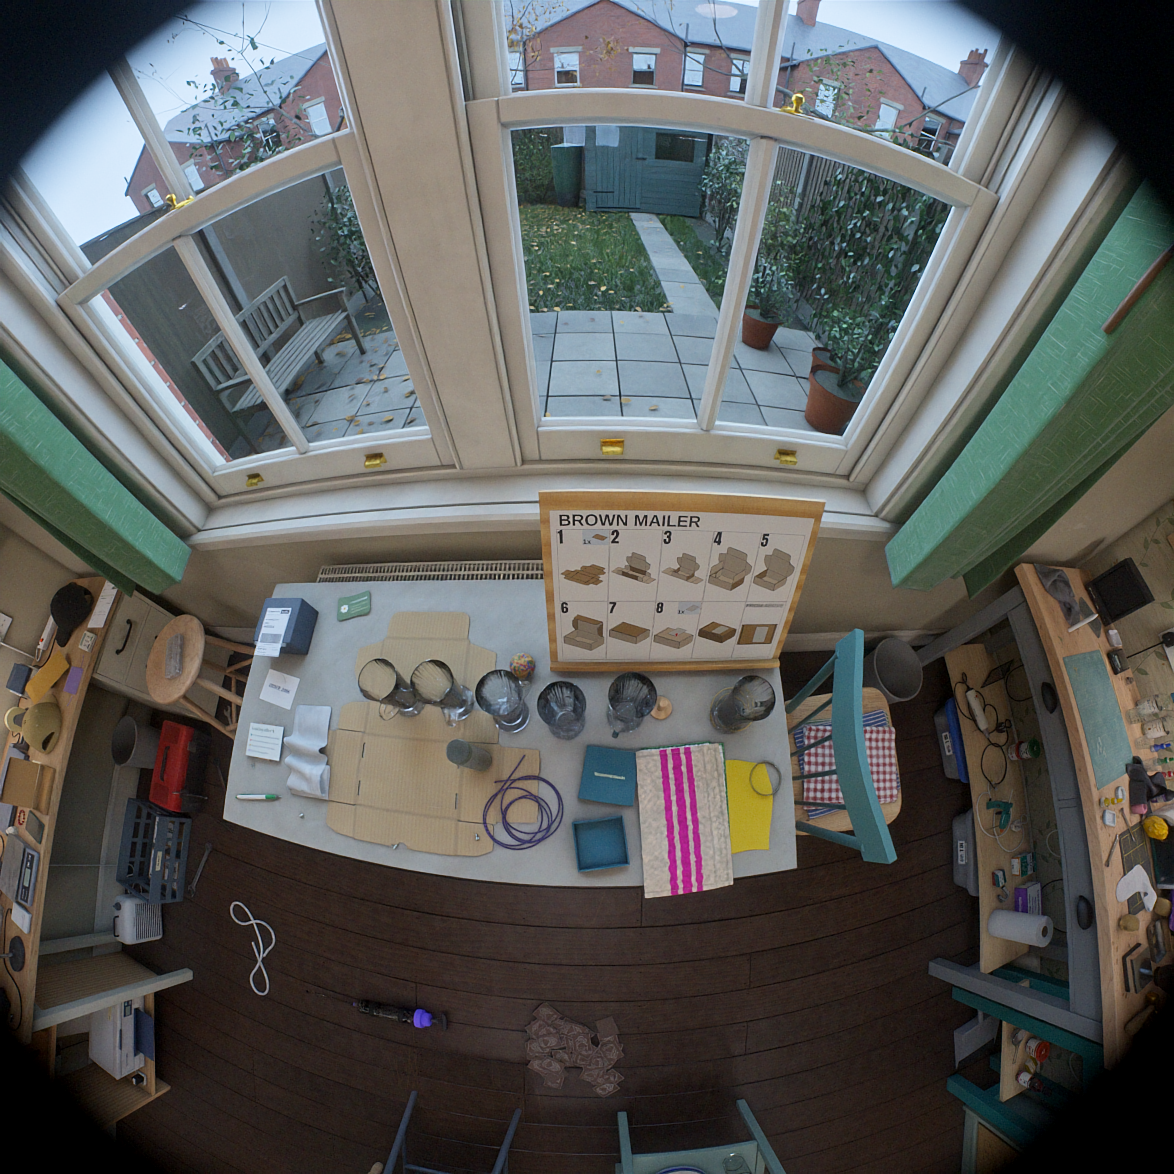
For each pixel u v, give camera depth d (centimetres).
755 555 62.9
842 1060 77.5
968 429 51.8
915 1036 75.8
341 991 97.8
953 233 31.1
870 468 77.0
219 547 91.9
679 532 61.2
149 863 110.0
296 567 105.9
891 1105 62.1
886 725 97.3
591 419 77.0
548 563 65.1
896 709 142.6
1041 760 99.2
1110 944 31.6
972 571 68.2
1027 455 36.7
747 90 25.2
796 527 59.6
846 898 110.5
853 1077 72.6
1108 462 31.2
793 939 106.0
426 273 45.9
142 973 80.6
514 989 103.1
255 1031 82.7
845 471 81.1
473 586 87.6
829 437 75.3
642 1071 85.7
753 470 82.8
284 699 76.2
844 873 115.3
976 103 16.6
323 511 84.8
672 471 84.4
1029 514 48.0
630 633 72.7
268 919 108.4
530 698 76.3
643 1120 74.6
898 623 136.1
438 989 101.9
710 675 77.2
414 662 79.7
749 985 99.5
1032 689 79.2
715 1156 53.4
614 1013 98.1
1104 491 55.2
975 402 47.0
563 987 103.5
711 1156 53.5
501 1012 98.5
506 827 65.5
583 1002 100.6
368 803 66.7
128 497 59.8
